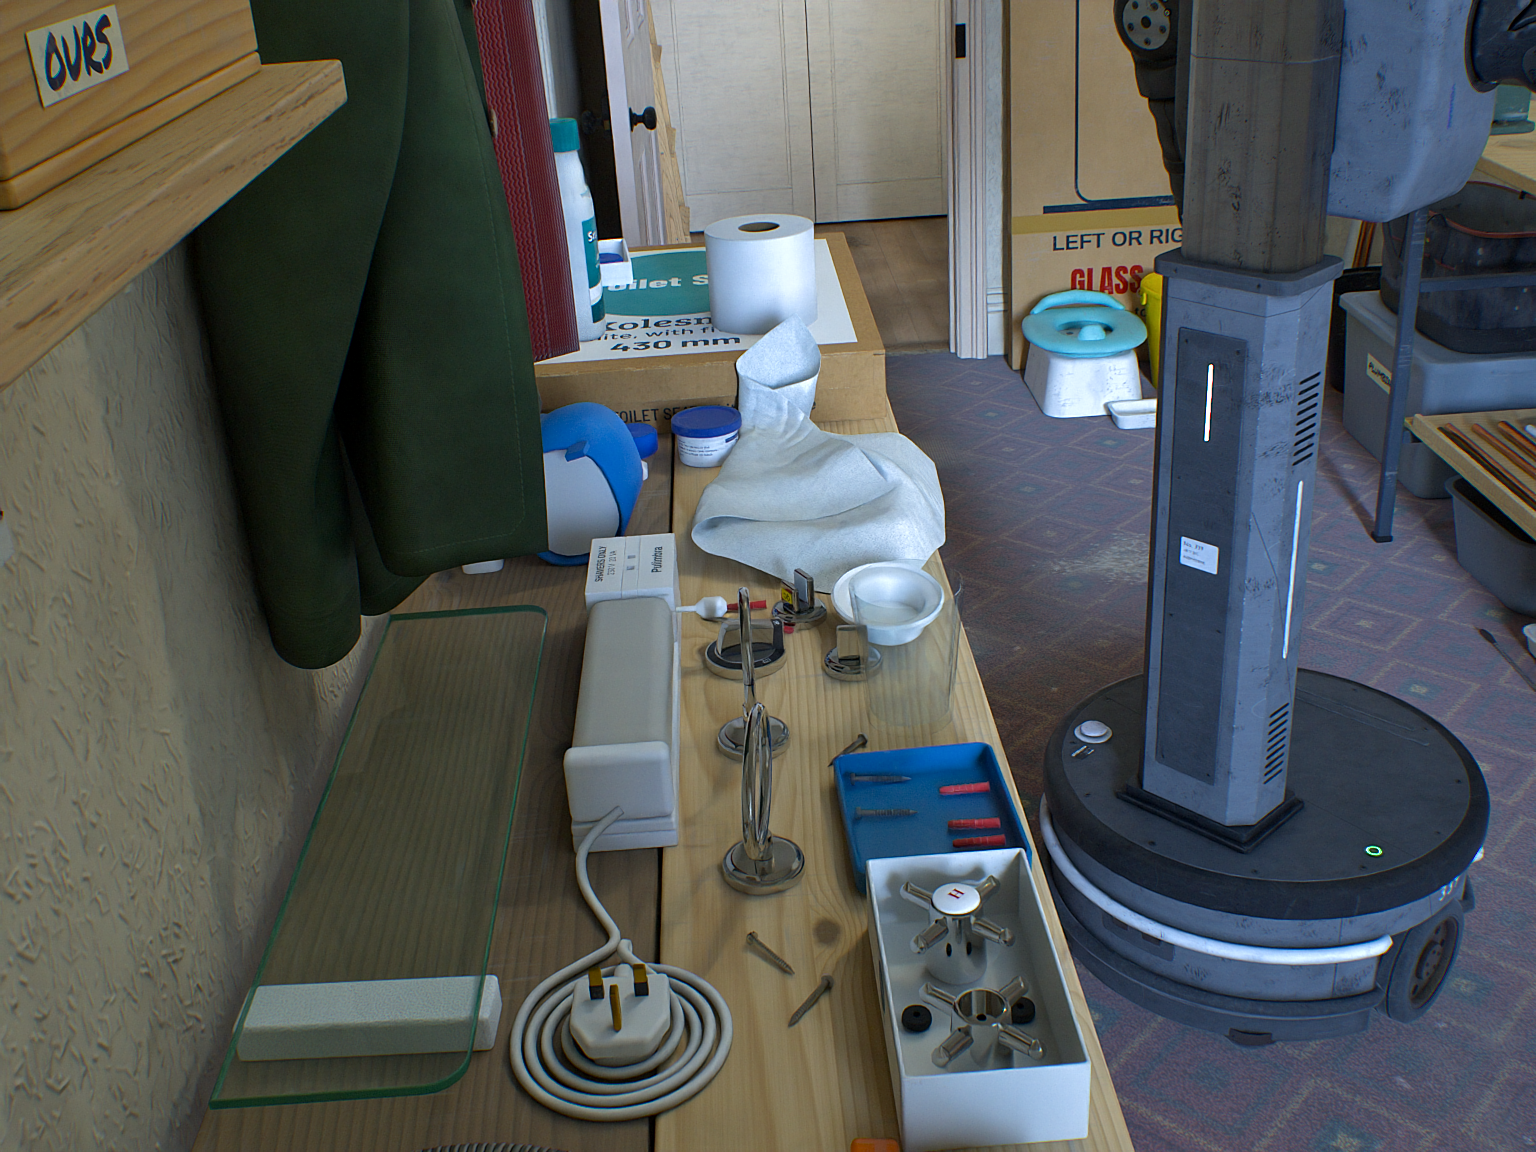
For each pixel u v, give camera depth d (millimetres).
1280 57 1468
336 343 898
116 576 805
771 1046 805
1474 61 1511
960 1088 719
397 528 963
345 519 990
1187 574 1734
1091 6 3797
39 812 699
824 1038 808
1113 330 3847
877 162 5576
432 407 949
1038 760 2476
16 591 692
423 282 923
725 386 1581
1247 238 1558
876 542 1297
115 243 410
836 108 5485
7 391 697
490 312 943
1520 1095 1790
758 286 1620
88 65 478
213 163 494
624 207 3263
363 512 1060
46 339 364
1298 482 1653
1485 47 1494
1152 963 1864
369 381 941
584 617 1249
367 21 844
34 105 441
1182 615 1758
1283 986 1802
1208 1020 1857
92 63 481
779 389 1556
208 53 589
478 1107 778
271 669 1054
